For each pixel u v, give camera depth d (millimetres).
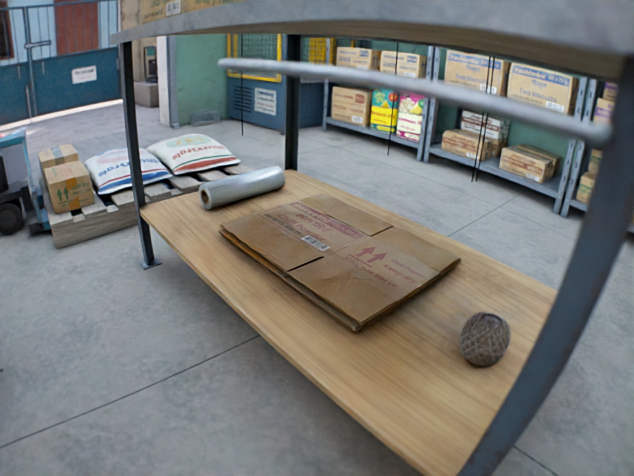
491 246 1537
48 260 1338
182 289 1226
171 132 3178
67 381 843
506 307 821
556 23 201
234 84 3417
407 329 763
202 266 951
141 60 4850
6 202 1454
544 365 305
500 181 2328
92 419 755
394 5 300
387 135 2745
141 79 4976
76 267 1307
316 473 688
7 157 1655
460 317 794
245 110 3393
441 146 2536
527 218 1820
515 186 2264
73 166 1564
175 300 1174
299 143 2864
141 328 1050
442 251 953
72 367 887
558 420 749
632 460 627
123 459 677
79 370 882
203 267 947
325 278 837
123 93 1060
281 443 752
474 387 618
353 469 695
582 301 264
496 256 1463
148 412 797
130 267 1326
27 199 1539
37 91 4111
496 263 996
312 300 811
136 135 1158
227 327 1077
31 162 2537
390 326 771
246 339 1037
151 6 893
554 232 1686
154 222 1159
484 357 630
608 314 1101
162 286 1235
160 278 1275
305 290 838
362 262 898
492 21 238
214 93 3500
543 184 1977
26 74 3916
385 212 1268
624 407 751
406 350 709
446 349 708
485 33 381
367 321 722
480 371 651
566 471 626
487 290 883
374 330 760
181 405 826
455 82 2208
